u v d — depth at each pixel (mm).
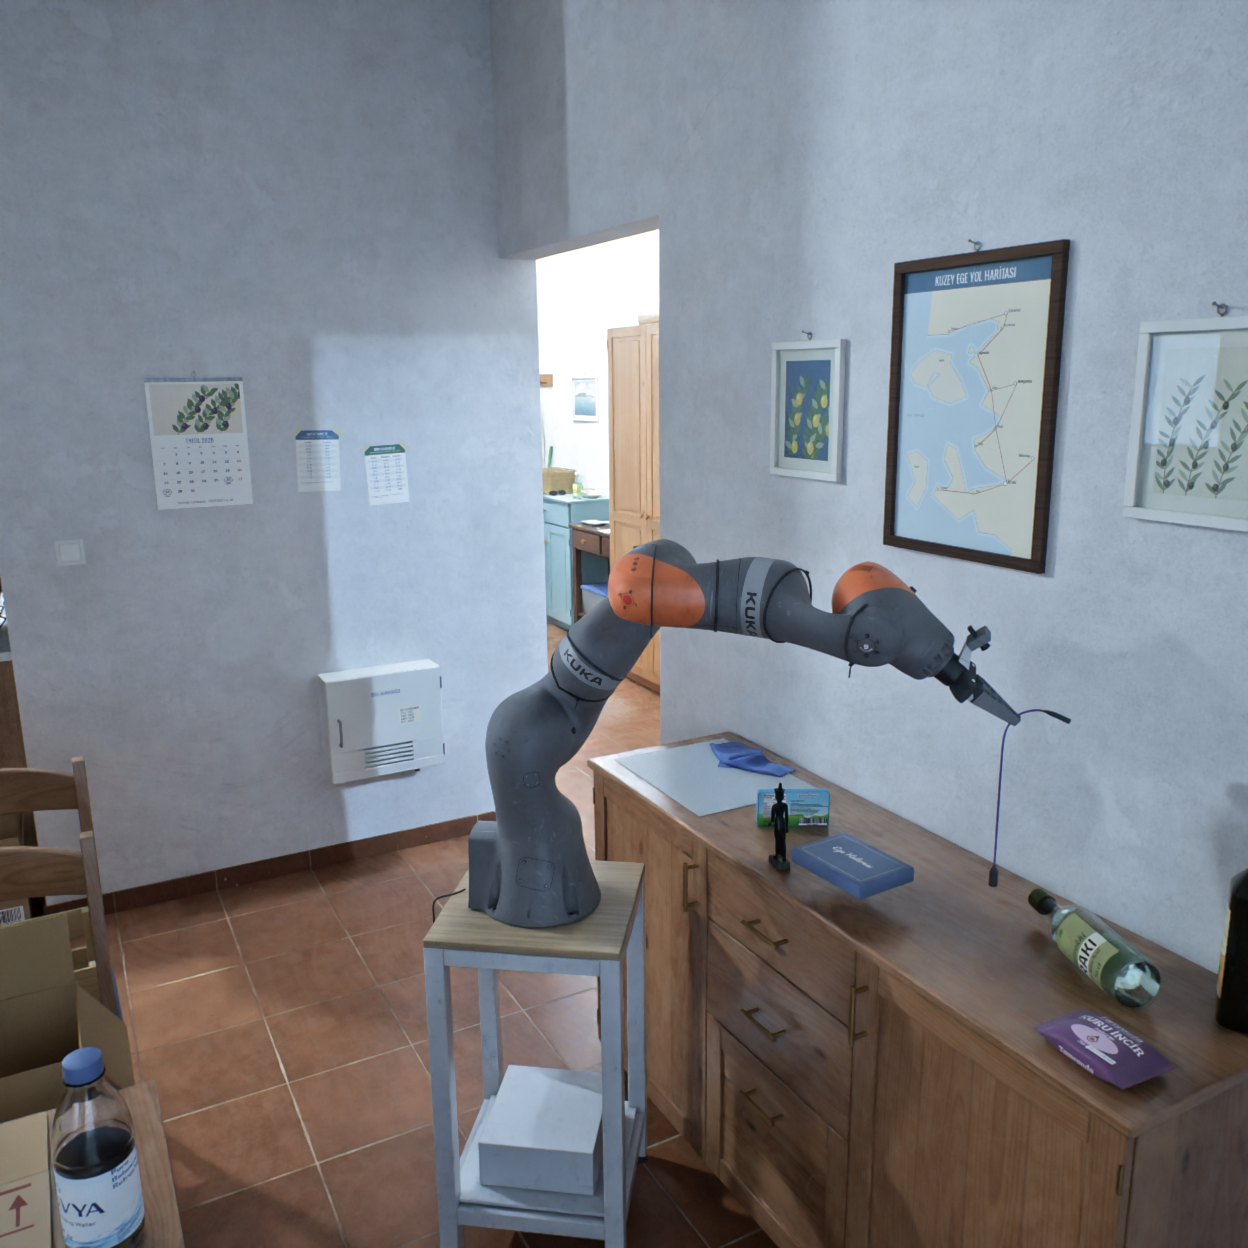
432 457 3894
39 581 3361
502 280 3896
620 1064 2013
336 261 3608
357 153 3576
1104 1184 1391
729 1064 2226
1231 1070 1434
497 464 4019
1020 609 1948
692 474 2882
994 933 1792
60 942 1906
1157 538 1690
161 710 3607
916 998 1675
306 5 3420
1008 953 1729
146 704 3581
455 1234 2154
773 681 2659
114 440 3388
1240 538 1572
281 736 3819
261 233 3481
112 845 3612
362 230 3630
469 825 4234
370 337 3709
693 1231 2258
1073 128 1740
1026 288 1850
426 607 3990
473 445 3960
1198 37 1543
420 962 3314
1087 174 1727
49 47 3117
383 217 3655
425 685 3909
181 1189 2394
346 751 3811
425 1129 2576
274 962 3325
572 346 7693
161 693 3597
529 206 3594
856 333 2250
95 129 3209
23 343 3222
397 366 3772
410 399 3816
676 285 2845
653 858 2422
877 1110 1805
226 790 3761
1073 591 1842
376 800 4037
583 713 2033
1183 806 1704
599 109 3102
